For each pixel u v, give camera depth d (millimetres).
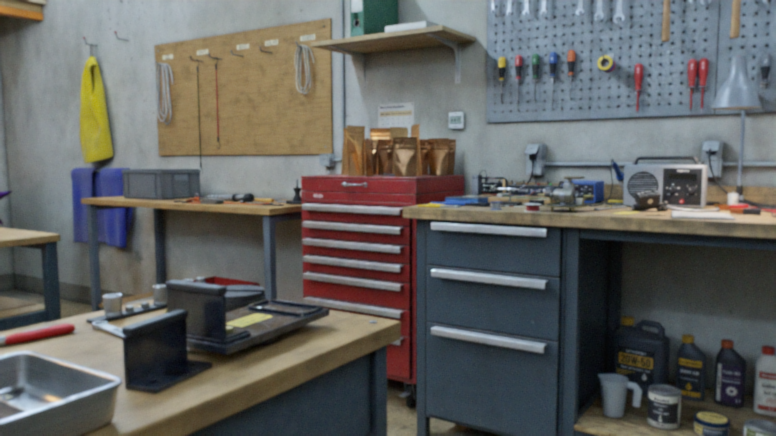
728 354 2243
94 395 553
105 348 813
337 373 859
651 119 2501
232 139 3752
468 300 2264
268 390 712
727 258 2398
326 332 883
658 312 2549
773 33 2245
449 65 2957
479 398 2274
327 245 2796
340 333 878
